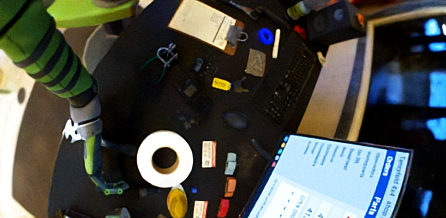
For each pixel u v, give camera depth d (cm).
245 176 59.4
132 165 40.3
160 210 44.9
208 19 46.4
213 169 53.1
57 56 10.7
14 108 47.7
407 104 197.4
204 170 51.6
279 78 61.4
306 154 45.5
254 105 57.9
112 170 37.1
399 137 286.0
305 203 37.3
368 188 26.8
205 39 46.9
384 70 181.5
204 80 49.1
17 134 52.3
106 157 36.1
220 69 51.3
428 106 161.4
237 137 56.5
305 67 67.8
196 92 45.6
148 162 38.1
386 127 292.4
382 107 251.3
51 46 8.8
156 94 42.5
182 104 46.5
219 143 53.4
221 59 51.1
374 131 337.9
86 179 32.6
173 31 42.3
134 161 40.6
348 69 98.8
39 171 70.3
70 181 29.4
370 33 93.7
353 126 79.5
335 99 97.7
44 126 74.9
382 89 215.4
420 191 200.7
